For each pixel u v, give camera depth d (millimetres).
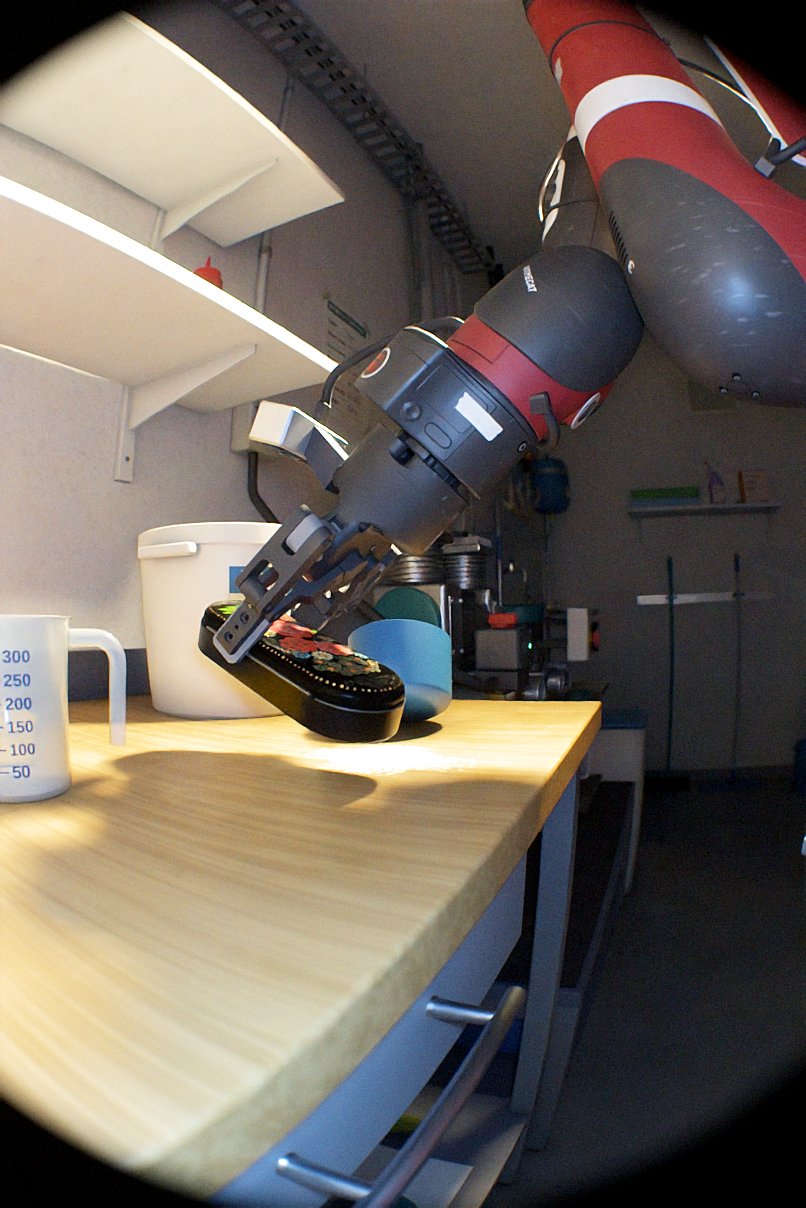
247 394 790
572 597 3290
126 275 446
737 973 1084
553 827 577
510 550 2567
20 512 581
